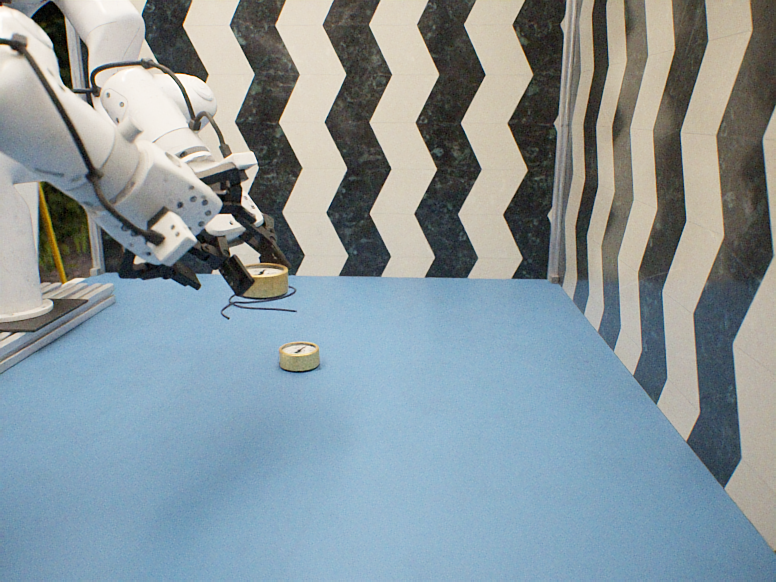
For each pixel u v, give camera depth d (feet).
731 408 2.271
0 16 1.807
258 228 2.681
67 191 1.903
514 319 4.200
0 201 3.506
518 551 1.981
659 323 2.959
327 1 4.763
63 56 15.439
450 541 2.025
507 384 3.196
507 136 4.944
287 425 2.770
